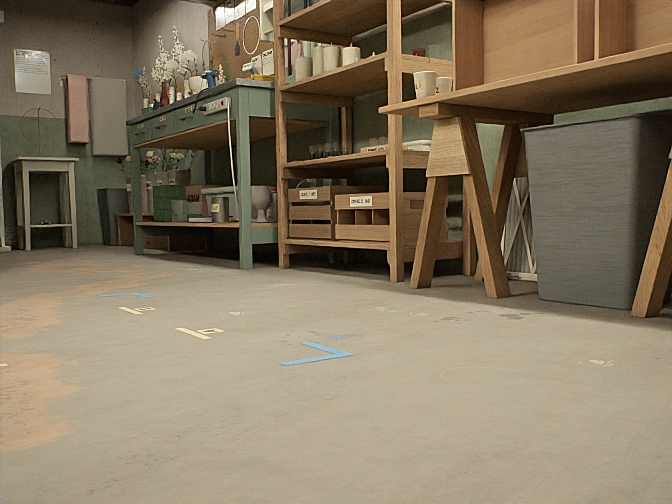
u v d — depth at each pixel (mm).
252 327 1618
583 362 1195
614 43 1680
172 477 708
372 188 3075
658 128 1756
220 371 1176
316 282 2608
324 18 3076
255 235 3283
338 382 1086
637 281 1769
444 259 2959
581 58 1713
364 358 1258
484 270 2082
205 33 4921
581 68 1642
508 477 692
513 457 747
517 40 2015
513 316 1704
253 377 1129
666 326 1533
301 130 3755
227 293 2306
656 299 1654
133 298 2215
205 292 2346
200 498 654
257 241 3290
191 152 5245
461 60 2089
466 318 1694
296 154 3948
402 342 1403
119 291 2423
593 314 1721
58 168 5529
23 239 5817
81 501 652
